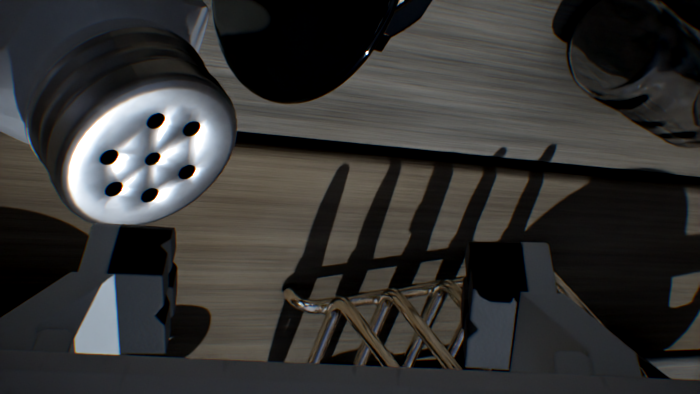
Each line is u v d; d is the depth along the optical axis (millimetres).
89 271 239
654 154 566
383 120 467
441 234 528
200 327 492
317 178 470
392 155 487
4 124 298
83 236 432
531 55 484
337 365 209
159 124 280
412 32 446
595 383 207
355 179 480
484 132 499
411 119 474
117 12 288
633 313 648
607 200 571
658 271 633
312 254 496
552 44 486
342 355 549
